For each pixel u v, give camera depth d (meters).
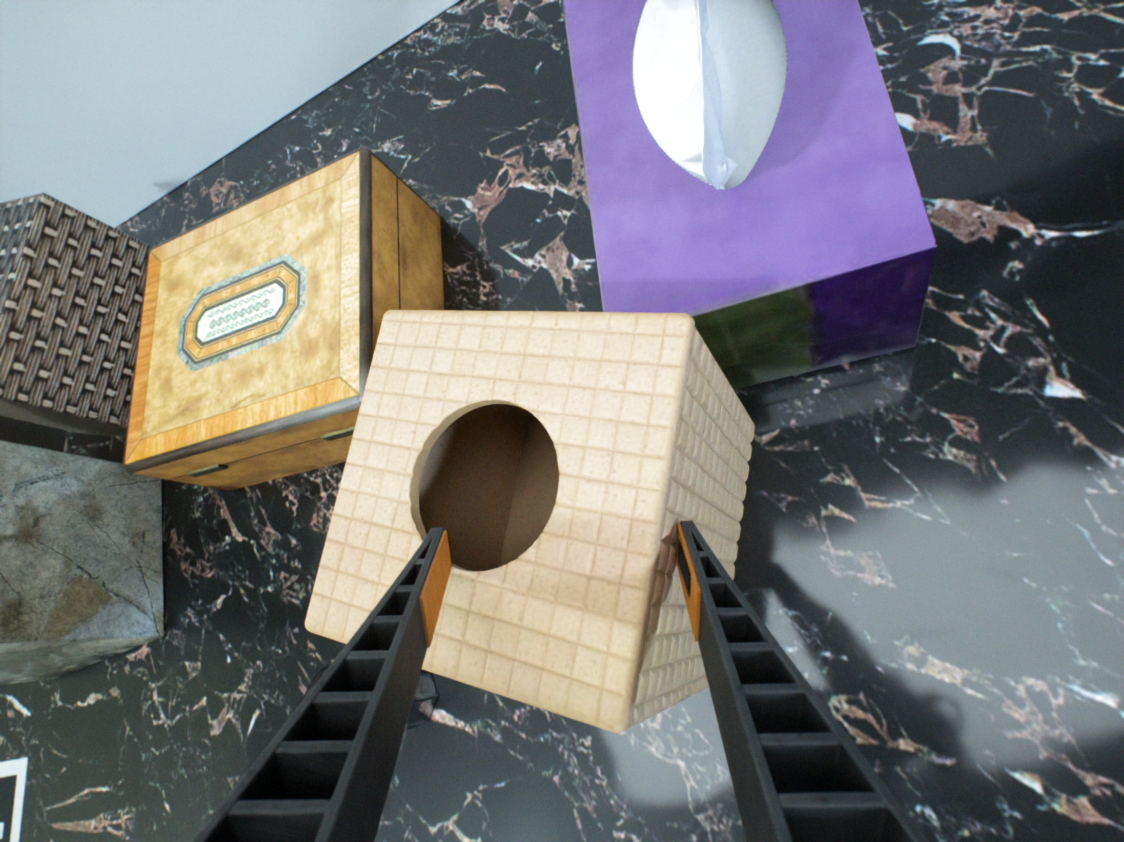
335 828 0.114
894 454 0.291
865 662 0.276
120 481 0.476
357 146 0.508
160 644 0.462
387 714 0.145
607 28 0.299
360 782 0.127
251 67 0.513
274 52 0.505
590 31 0.303
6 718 0.516
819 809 0.113
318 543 0.423
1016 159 0.300
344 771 0.124
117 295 0.471
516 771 0.329
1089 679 0.244
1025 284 0.286
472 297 0.419
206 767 0.416
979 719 0.255
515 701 0.338
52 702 0.497
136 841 0.426
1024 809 0.243
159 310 0.432
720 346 0.274
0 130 0.518
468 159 0.452
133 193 0.601
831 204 0.233
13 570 0.394
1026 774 0.245
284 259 0.390
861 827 0.115
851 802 0.113
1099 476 0.258
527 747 0.330
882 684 0.272
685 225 0.255
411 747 0.357
